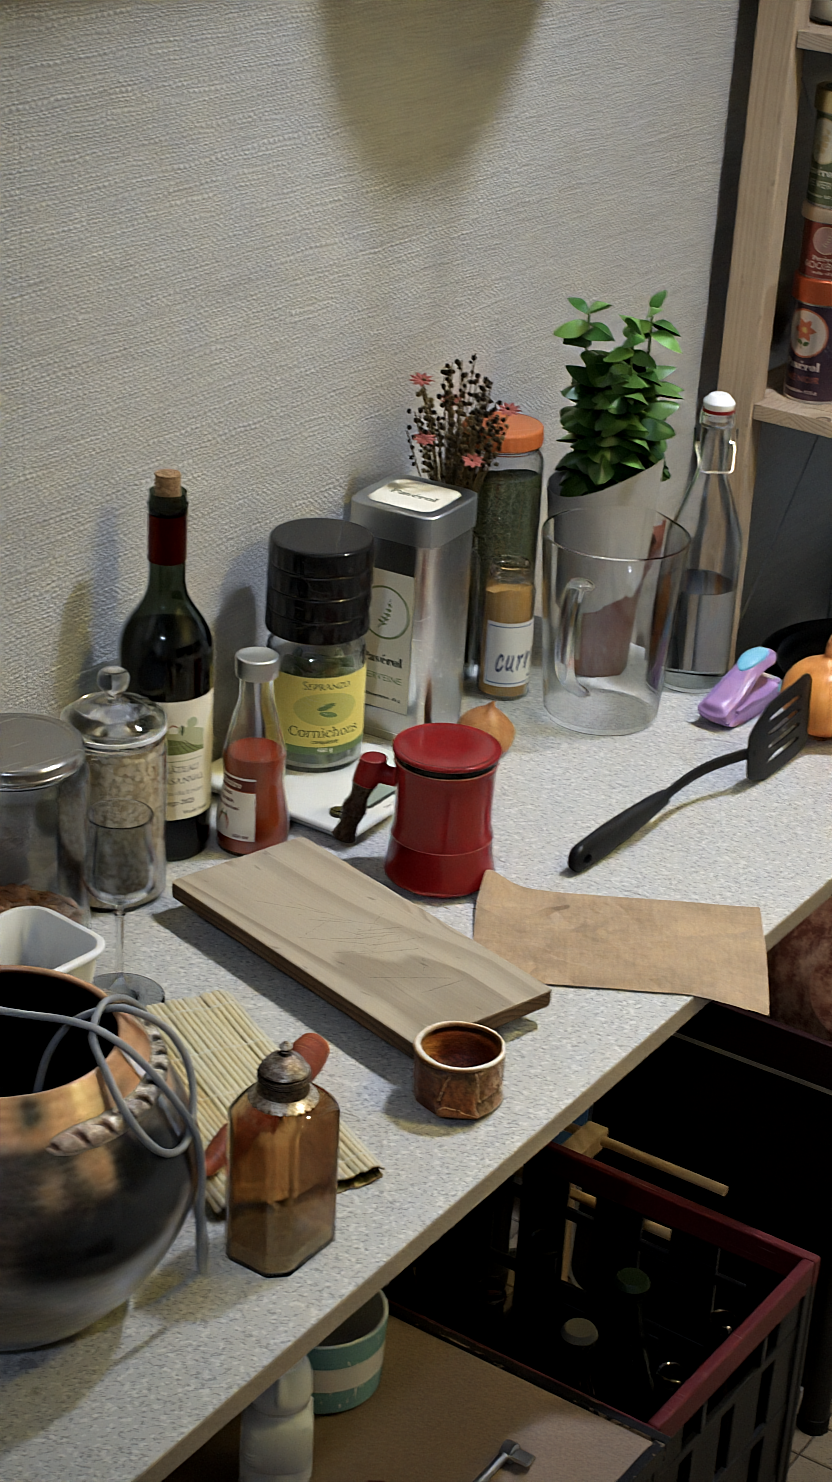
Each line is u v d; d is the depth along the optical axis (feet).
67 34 5.813
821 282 8.772
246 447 6.867
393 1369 6.578
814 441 10.127
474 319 7.673
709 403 7.479
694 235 8.737
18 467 6.100
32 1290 4.585
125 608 6.617
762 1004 6.225
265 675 6.518
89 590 6.468
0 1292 4.571
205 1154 5.355
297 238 6.791
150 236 6.270
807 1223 8.564
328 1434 6.342
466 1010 5.888
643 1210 7.691
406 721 7.335
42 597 6.317
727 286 9.067
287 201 6.706
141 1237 4.680
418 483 7.300
